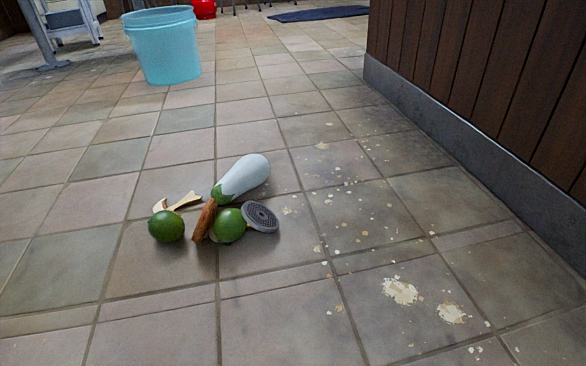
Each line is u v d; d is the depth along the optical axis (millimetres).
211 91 1239
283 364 413
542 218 552
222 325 462
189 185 745
